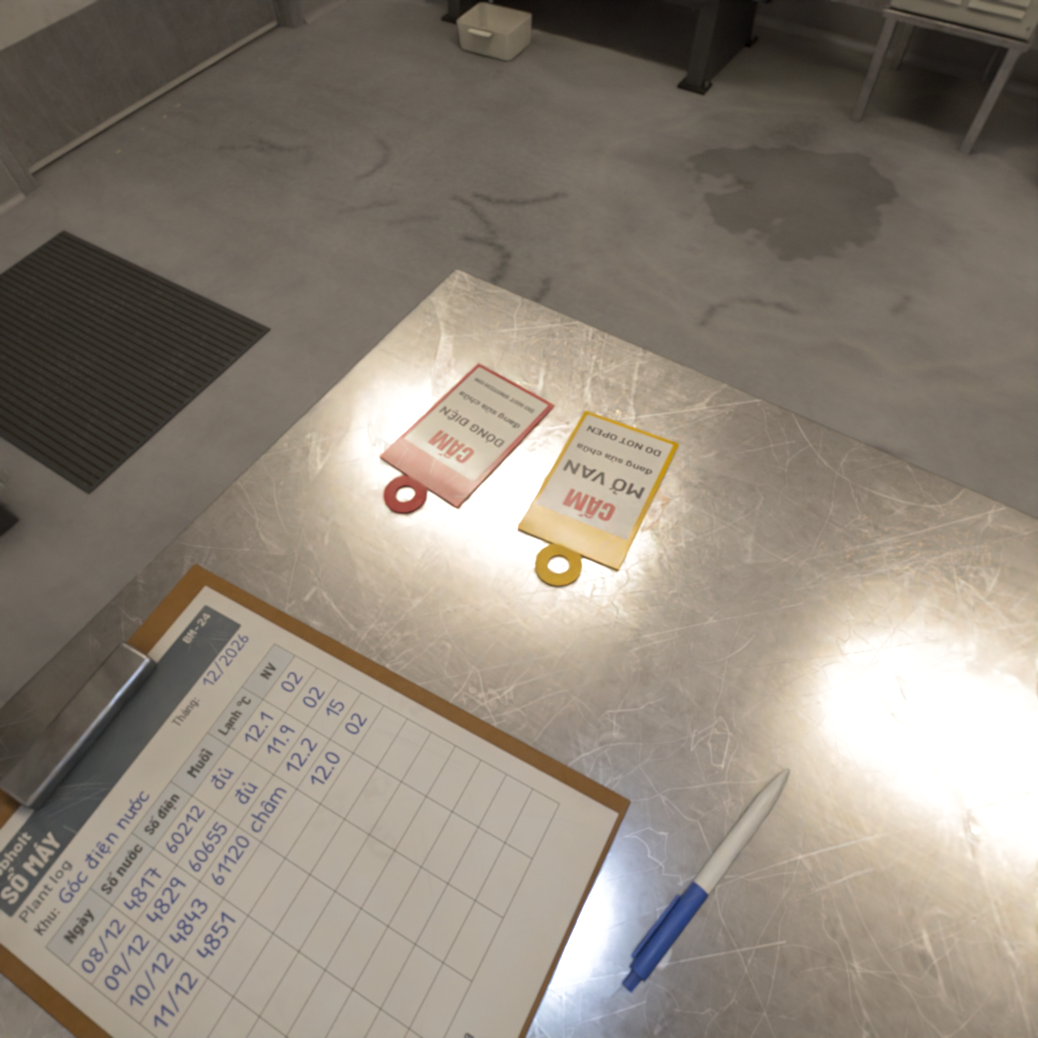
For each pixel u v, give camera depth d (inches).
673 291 73.26
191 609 18.06
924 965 13.63
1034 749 15.69
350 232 80.17
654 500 19.50
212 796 15.63
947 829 14.90
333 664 17.16
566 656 17.22
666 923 13.91
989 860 14.56
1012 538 18.51
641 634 17.46
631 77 95.96
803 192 81.36
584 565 18.52
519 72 97.62
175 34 95.20
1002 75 76.95
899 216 78.58
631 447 20.37
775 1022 13.25
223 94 97.37
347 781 15.71
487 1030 13.23
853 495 19.37
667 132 88.66
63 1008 13.62
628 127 89.53
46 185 87.43
